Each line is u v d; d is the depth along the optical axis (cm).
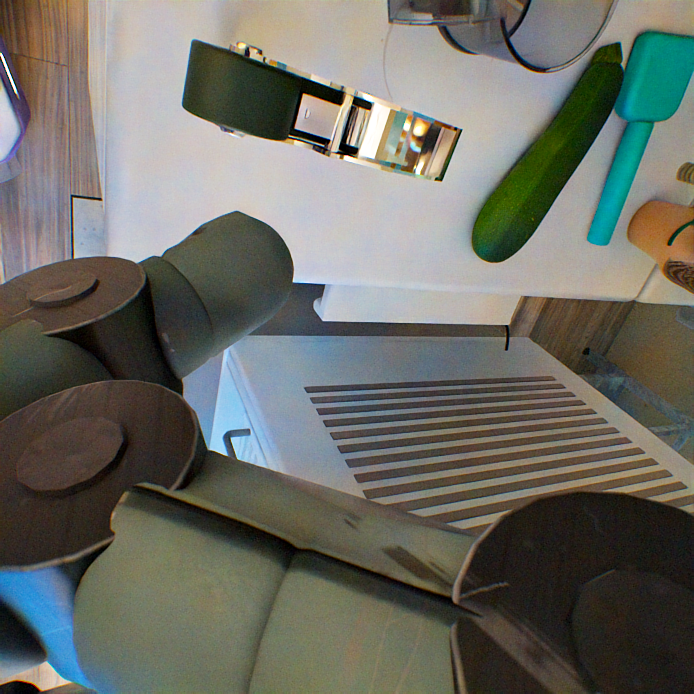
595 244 53.1
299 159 37.7
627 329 219.9
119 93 31.3
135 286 5.2
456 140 34.7
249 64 21.9
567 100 43.3
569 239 53.8
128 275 5.4
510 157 45.2
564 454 71.1
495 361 91.7
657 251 52.4
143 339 5.3
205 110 22.8
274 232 6.9
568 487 64.8
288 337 80.6
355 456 59.8
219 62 21.9
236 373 71.6
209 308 5.9
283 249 6.8
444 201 44.9
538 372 92.2
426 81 38.4
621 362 222.3
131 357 5.2
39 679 193.0
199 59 22.3
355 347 83.2
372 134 30.4
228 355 75.3
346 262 44.2
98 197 112.4
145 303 5.3
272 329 83.7
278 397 66.2
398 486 56.9
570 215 52.0
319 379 72.3
